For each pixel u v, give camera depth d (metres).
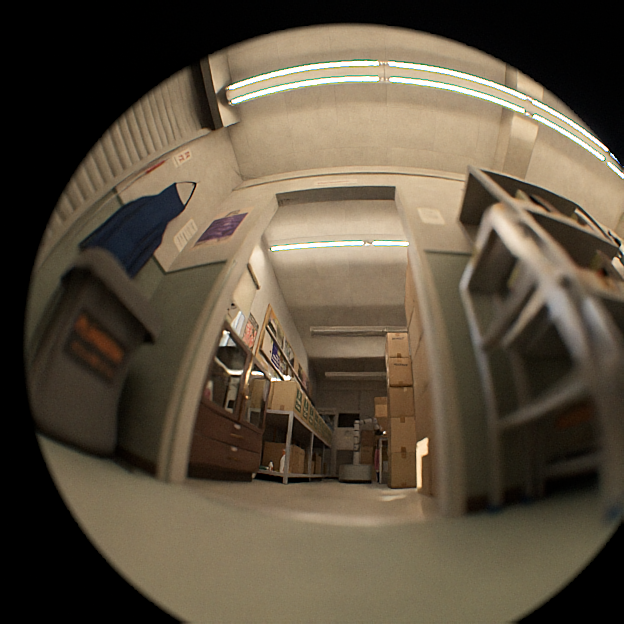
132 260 0.861
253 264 2.569
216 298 1.034
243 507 0.580
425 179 1.686
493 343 0.644
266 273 2.974
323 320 4.245
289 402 2.375
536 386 0.703
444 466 0.654
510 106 0.847
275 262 3.088
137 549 0.113
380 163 1.880
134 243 0.847
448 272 1.017
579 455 0.429
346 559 0.269
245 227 1.364
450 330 0.852
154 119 0.576
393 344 2.810
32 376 0.220
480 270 0.729
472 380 0.743
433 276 1.005
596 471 0.445
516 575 0.121
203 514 0.380
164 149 0.776
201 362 0.926
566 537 0.149
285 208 2.365
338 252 2.943
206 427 1.066
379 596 0.148
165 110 0.609
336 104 1.325
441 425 0.731
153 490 0.410
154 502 0.318
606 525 0.103
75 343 0.375
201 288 1.075
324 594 0.152
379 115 1.415
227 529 0.328
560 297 0.320
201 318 0.953
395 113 1.380
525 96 0.698
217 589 0.114
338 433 5.537
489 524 0.369
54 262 0.362
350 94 1.228
